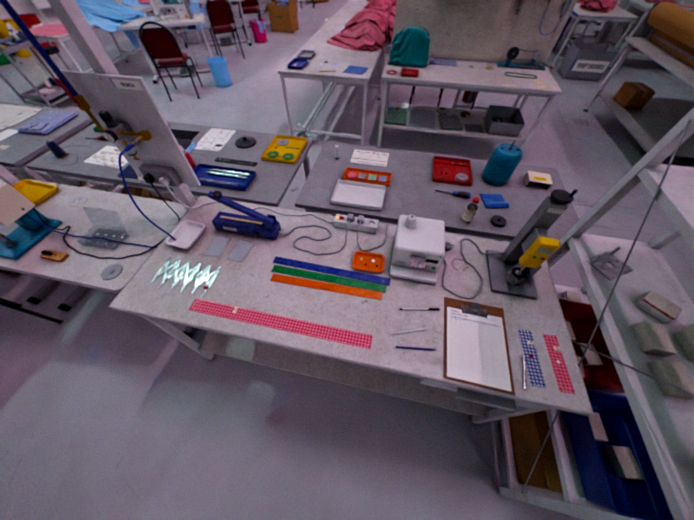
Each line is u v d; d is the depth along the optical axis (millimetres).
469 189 1601
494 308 1044
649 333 842
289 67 2746
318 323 1009
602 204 1003
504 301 1066
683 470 668
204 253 1214
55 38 3590
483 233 1399
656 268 1043
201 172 1699
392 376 1479
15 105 2282
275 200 1540
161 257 1200
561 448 1017
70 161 1777
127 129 1070
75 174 1708
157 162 1209
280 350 1567
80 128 2096
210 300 1068
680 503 631
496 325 999
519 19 2567
